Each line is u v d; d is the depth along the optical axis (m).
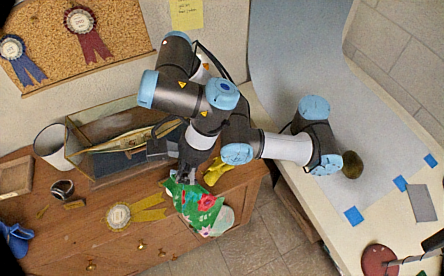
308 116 0.600
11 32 0.440
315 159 0.539
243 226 1.322
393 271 0.528
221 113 0.374
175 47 0.395
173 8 0.617
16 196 0.597
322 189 0.685
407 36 0.779
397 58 0.857
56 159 0.595
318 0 0.784
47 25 0.483
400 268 0.545
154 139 0.432
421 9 0.685
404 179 0.701
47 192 0.612
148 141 0.450
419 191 0.672
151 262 1.014
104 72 0.671
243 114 0.534
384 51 0.899
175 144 0.468
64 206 0.575
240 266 1.195
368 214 0.639
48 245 0.525
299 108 0.621
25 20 0.443
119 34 0.593
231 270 1.183
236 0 0.684
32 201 0.593
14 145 0.691
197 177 0.653
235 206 0.888
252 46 0.822
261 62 0.885
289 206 1.314
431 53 0.716
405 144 0.783
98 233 0.554
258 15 0.730
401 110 0.882
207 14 0.680
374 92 0.940
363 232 0.609
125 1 0.535
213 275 1.166
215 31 0.740
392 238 0.595
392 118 0.855
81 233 0.551
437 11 0.631
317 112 0.598
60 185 0.627
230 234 1.294
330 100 0.904
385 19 0.838
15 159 0.639
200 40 0.741
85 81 0.661
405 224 0.617
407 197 0.666
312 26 0.875
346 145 0.779
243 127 0.508
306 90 0.933
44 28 0.484
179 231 0.788
